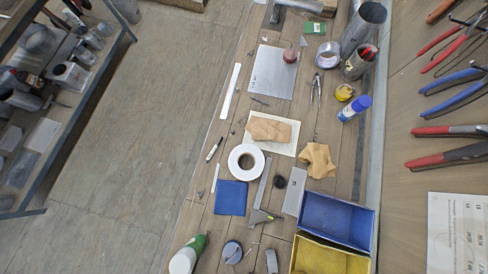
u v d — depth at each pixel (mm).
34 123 1514
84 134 1702
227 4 2139
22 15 1084
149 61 1925
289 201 687
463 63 440
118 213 1504
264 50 884
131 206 1518
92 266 1398
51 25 2078
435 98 491
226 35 2011
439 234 395
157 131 1702
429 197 436
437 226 403
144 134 1695
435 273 383
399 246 484
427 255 408
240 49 888
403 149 554
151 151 1649
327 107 796
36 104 1521
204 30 2034
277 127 744
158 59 1931
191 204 689
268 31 917
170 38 2007
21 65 1784
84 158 1637
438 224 402
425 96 523
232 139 759
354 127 769
